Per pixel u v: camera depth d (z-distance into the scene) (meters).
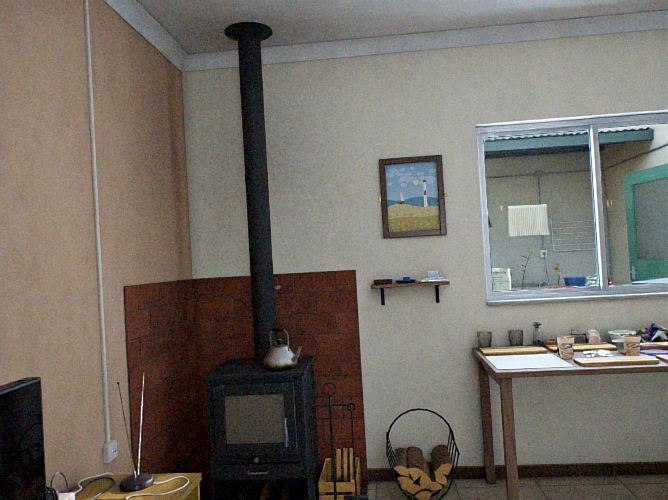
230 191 3.374
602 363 2.534
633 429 3.149
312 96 3.336
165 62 3.158
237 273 3.364
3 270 1.719
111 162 2.452
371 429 3.281
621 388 3.157
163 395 2.842
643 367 2.470
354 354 3.290
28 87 1.896
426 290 3.262
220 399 2.715
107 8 2.501
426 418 3.253
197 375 3.358
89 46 2.299
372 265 3.292
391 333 3.277
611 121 3.252
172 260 3.089
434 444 3.247
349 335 3.292
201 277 3.385
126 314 2.497
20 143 1.837
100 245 2.315
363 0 2.773
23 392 1.407
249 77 3.003
